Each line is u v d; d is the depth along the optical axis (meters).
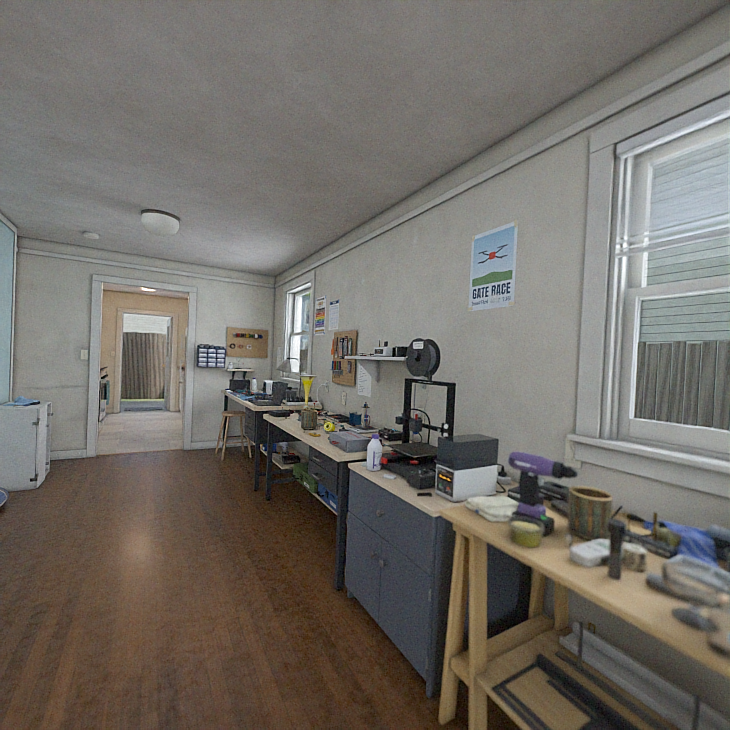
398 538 1.561
